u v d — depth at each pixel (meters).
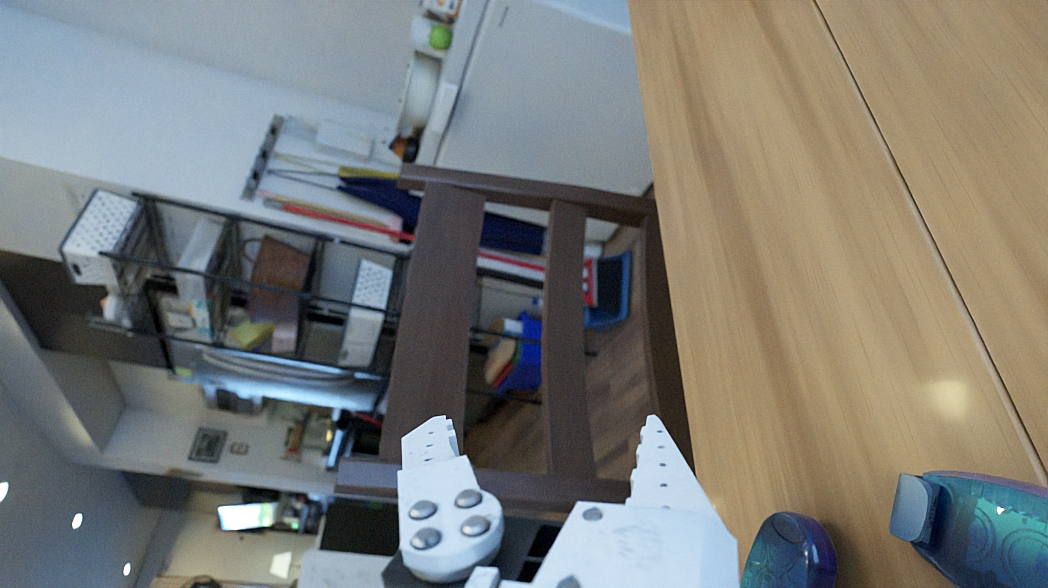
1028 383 0.181
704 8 0.444
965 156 0.217
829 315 0.263
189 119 2.297
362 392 3.282
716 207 0.369
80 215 1.956
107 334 2.984
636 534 0.116
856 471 0.232
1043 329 0.180
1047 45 0.197
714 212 0.370
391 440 0.543
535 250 2.436
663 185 0.445
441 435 0.186
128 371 4.100
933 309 0.216
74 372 3.594
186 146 2.225
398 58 2.439
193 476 4.660
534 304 2.455
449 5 1.689
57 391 3.466
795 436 0.266
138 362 3.224
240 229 2.229
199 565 7.652
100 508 5.451
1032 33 0.203
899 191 0.242
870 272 0.247
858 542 0.224
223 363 2.960
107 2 2.269
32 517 4.117
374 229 2.203
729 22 0.404
